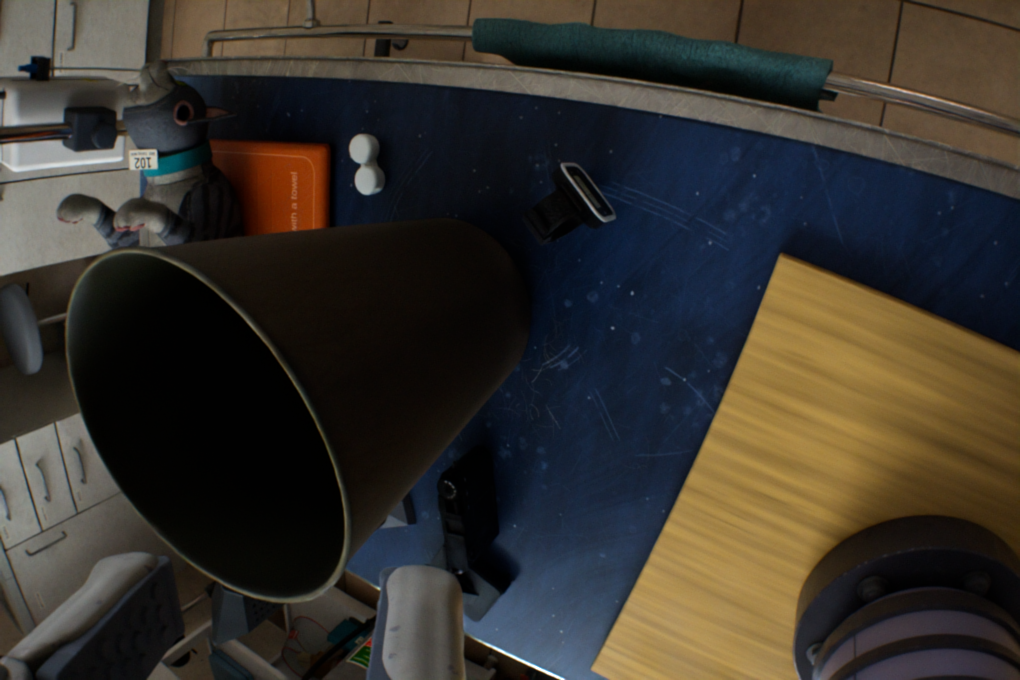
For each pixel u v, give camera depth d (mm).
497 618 637
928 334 362
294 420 473
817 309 394
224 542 350
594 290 484
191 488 382
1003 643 282
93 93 734
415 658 68
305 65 625
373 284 325
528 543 586
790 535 444
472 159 501
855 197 376
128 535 2058
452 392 352
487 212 508
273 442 447
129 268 324
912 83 903
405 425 295
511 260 503
